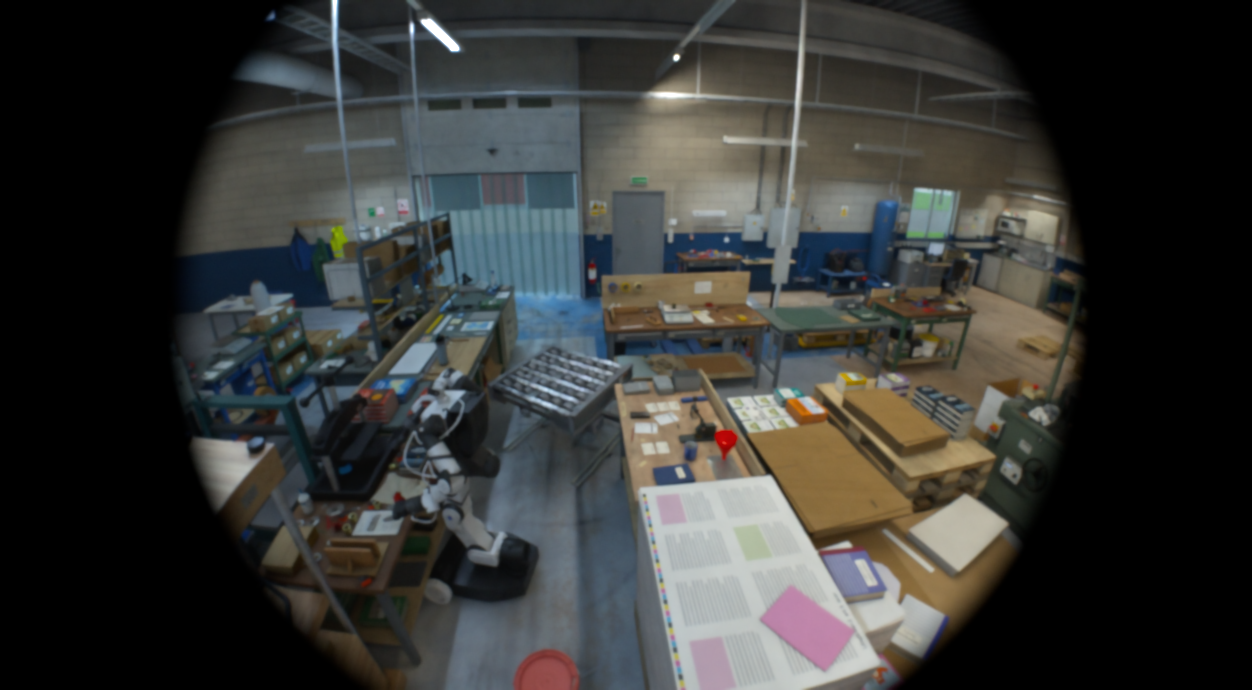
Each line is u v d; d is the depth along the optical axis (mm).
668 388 3061
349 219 7201
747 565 1556
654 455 2428
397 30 4636
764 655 1210
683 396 3057
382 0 4563
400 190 7164
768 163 7827
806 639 1245
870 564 1643
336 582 1644
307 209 7025
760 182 7903
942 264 8272
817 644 1223
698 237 8160
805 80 7363
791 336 5911
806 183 8051
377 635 1876
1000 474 2808
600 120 7206
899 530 2224
